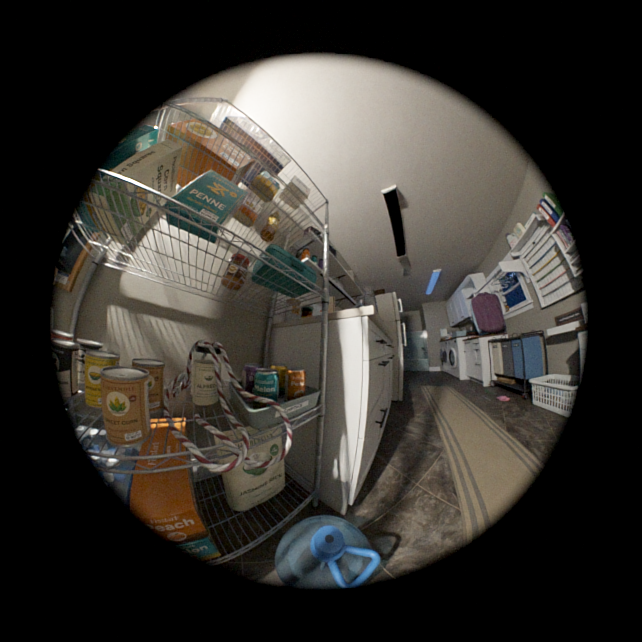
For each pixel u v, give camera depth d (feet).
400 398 4.141
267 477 0.683
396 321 5.386
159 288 0.917
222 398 0.681
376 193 2.934
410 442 1.816
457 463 0.765
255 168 1.331
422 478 0.836
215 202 0.515
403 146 1.256
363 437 0.909
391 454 1.611
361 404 1.040
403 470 1.135
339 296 4.179
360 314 1.276
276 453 0.887
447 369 7.522
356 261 6.819
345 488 0.754
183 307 1.192
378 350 1.634
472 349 4.524
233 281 1.187
